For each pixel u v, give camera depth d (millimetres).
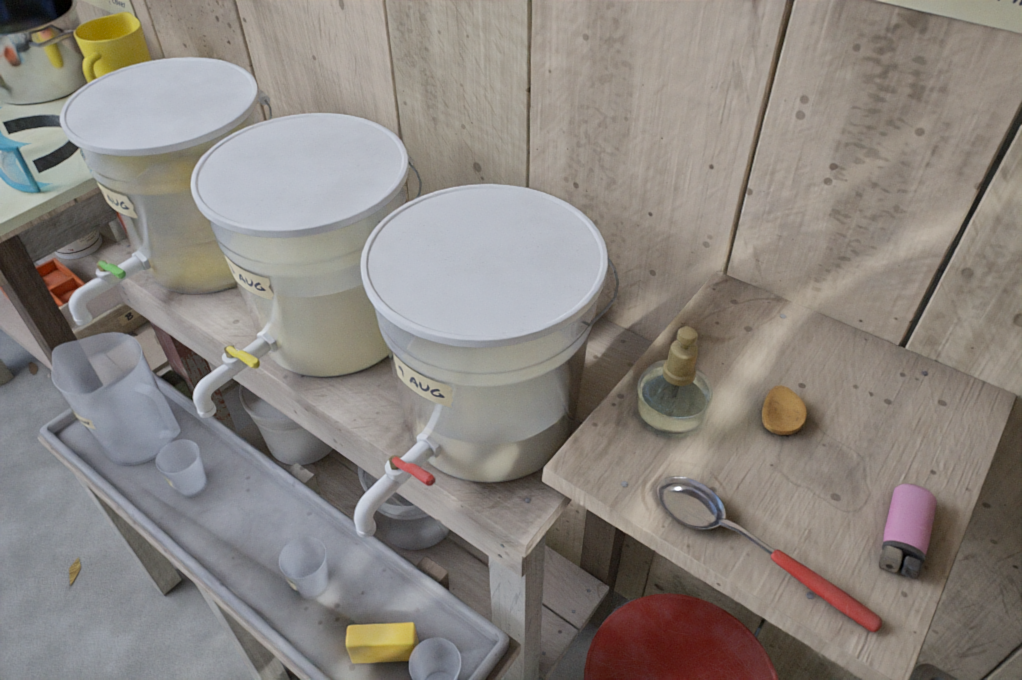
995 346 787
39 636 1594
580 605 1410
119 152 979
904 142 727
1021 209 696
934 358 838
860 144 754
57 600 1650
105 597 1654
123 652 1569
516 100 996
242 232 860
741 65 781
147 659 1558
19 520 1793
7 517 1799
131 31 1340
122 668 1545
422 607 1081
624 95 889
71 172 1233
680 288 1010
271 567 1127
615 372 1055
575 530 1574
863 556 670
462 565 1470
